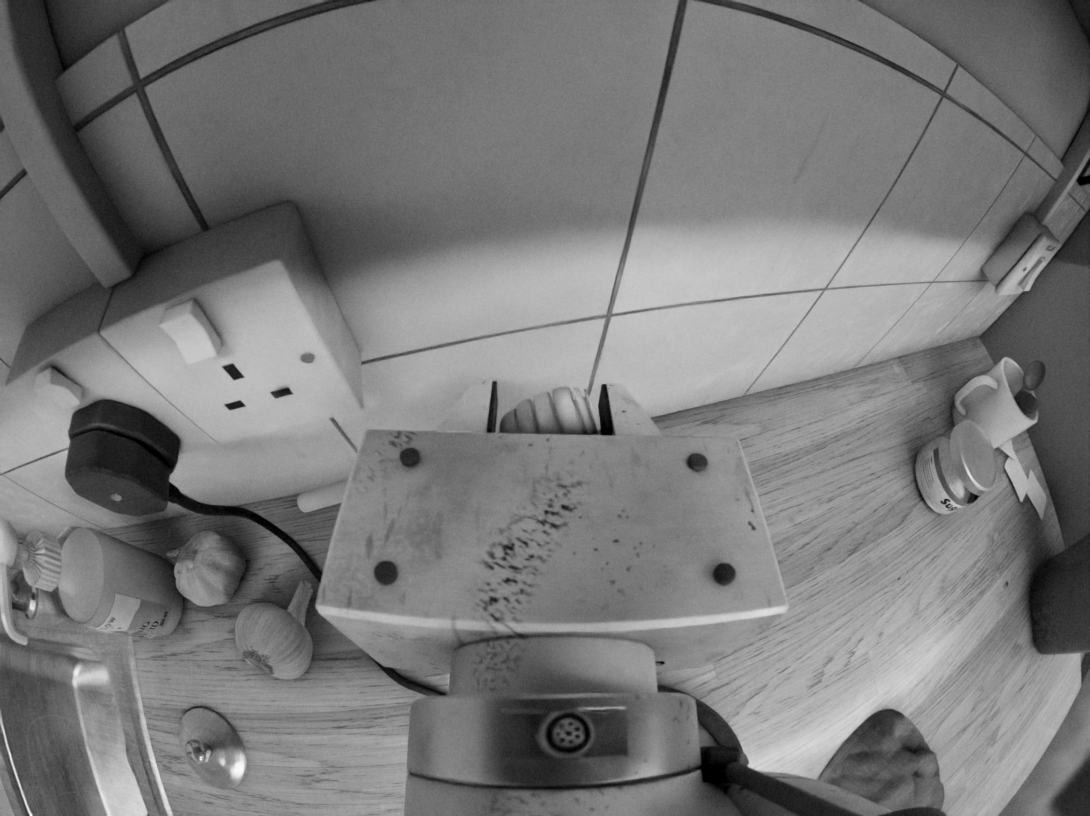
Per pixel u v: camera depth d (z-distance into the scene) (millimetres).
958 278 267
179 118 73
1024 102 98
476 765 70
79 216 68
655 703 81
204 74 66
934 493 305
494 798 64
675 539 111
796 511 317
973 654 247
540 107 111
